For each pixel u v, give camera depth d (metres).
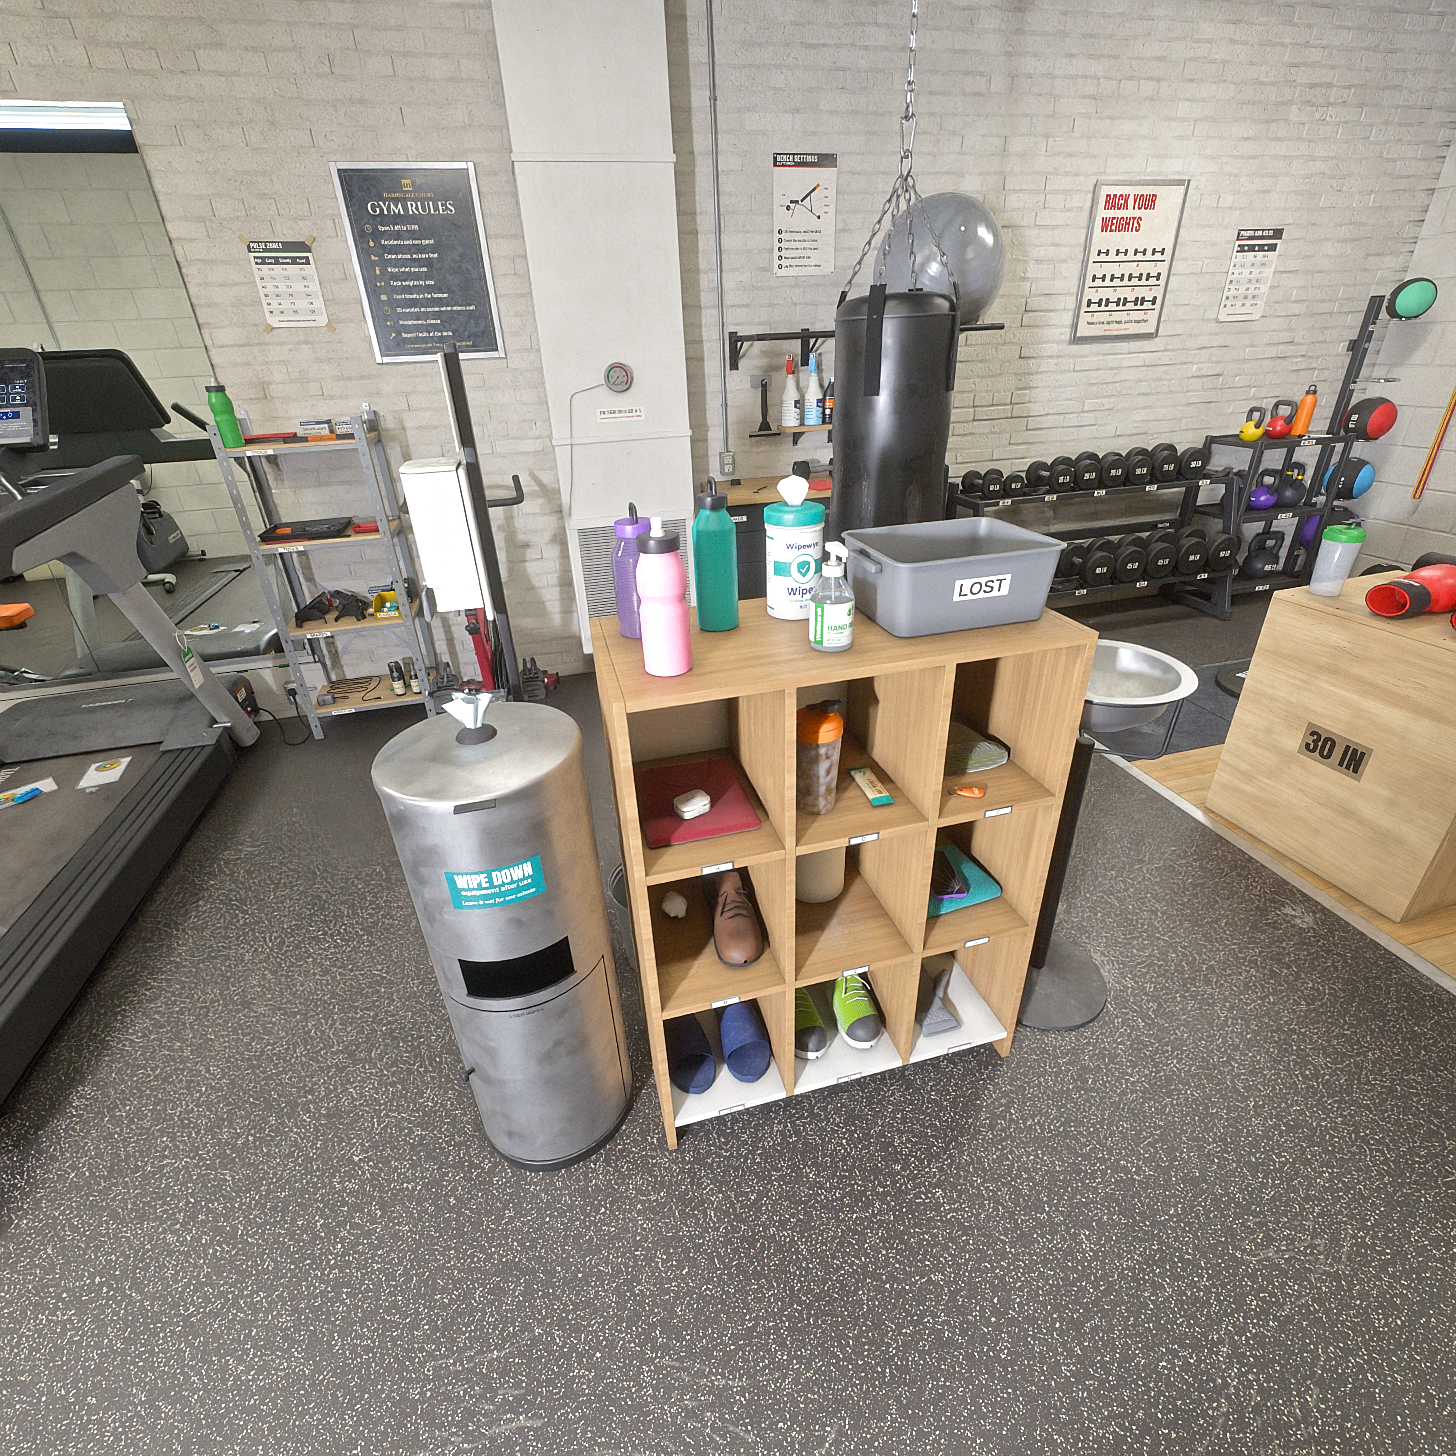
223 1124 1.598
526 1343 1.222
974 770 1.411
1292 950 1.911
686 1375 1.175
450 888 1.134
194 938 2.124
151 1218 1.427
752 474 3.509
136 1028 1.842
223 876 2.377
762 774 1.297
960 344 3.485
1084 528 4.061
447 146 2.689
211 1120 1.608
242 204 2.615
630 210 2.716
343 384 2.933
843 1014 1.619
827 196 3.064
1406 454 4.047
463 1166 1.493
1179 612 4.173
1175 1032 1.705
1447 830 1.818
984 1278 1.278
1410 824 1.893
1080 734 1.585
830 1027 1.653
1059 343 3.610
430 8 2.512
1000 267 2.841
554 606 3.554
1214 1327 1.202
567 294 2.784
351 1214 1.418
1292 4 3.195
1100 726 1.408
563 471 3.063
